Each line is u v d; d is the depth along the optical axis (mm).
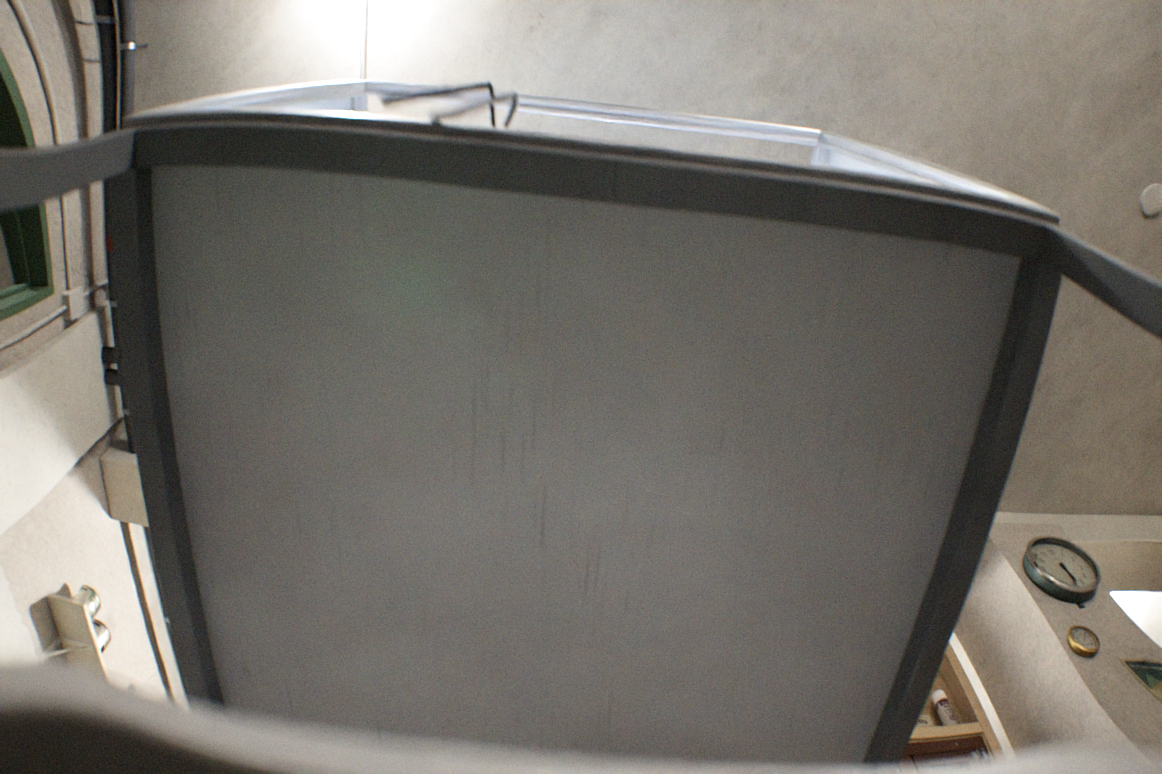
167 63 1994
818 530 882
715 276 764
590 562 902
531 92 2055
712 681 973
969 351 794
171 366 805
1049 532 2312
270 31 1980
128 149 658
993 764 133
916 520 877
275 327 788
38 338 1859
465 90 563
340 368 805
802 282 766
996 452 798
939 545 891
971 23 1947
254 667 973
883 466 849
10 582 1778
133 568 2549
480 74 2037
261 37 1985
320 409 824
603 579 911
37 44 1733
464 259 758
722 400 818
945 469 850
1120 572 2465
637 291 770
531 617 934
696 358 799
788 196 695
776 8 1964
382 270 763
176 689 2883
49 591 1943
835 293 770
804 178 707
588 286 769
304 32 1986
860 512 872
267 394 818
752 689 978
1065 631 1821
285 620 940
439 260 759
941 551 886
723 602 923
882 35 1981
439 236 750
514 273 764
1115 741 1486
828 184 691
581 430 833
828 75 2029
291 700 995
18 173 495
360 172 688
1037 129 2056
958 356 796
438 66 2028
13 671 125
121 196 691
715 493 863
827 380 808
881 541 888
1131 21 1918
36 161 511
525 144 715
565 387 813
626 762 1032
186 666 929
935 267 759
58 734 121
